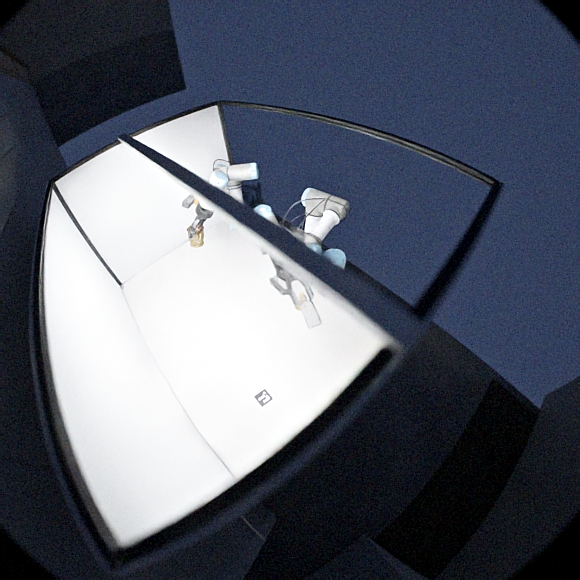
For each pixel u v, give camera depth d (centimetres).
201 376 92.5
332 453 141.4
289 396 85.8
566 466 56.4
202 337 103.7
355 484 125.7
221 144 123.0
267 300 113.6
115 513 16.7
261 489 15.5
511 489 88.1
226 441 76.1
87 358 40.3
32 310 28.6
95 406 31.7
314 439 18.0
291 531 108.2
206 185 41.5
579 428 66.3
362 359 92.4
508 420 129.3
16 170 71.0
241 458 72.1
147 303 117.3
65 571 9.1
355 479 127.9
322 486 127.4
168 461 40.6
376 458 135.2
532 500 62.0
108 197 97.5
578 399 83.7
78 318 47.3
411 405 155.2
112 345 59.7
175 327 107.5
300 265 27.9
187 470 44.6
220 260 132.0
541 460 82.3
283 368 93.0
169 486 32.7
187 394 87.8
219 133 118.1
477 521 86.8
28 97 112.8
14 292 45.5
